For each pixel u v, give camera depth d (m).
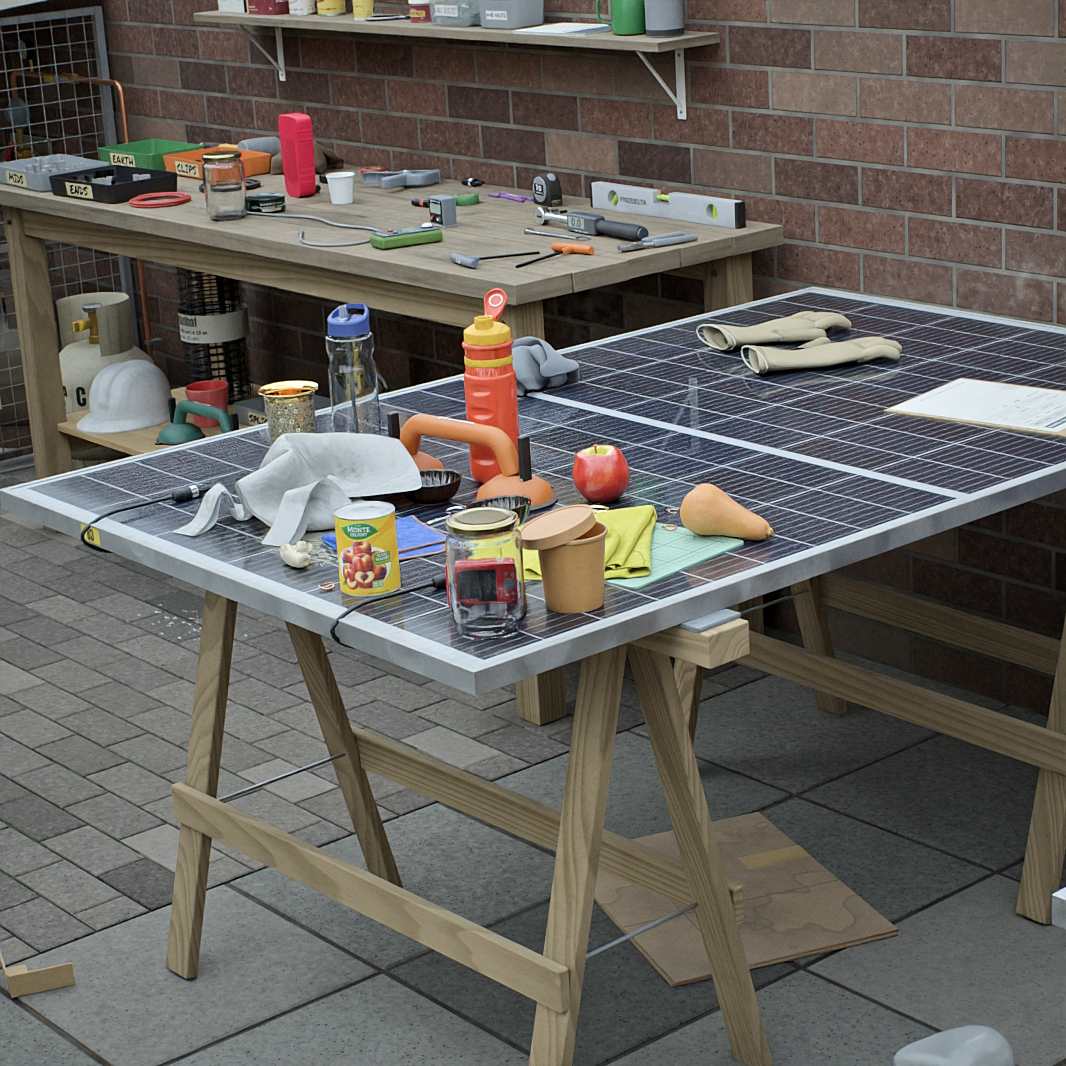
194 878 3.702
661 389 3.895
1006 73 4.250
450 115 5.518
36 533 6.078
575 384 3.961
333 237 4.880
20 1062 3.516
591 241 4.669
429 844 4.155
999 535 4.521
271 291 6.286
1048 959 3.629
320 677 3.791
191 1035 3.562
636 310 5.175
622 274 4.467
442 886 3.995
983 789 4.234
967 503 3.209
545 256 4.508
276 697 4.875
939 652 4.715
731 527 3.093
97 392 5.918
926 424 3.595
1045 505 4.416
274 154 5.944
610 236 4.709
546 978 3.072
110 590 5.603
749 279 4.766
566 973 3.058
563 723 4.647
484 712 4.727
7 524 6.174
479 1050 3.470
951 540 4.619
